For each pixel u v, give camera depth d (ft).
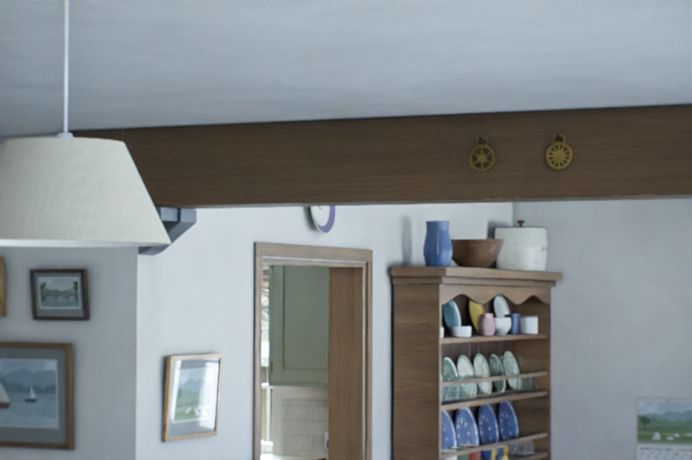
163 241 9.137
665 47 11.942
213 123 17.168
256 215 20.226
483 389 26.323
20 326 18.399
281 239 20.797
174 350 18.494
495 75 13.451
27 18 10.804
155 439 18.119
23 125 17.428
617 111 15.555
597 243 27.744
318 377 28.514
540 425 27.690
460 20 10.825
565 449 27.831
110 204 8.924
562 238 27.982
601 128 15.609
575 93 14.596
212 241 19.272
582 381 27.760
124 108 15.853
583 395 27.745
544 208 28.123
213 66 12.990
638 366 27.401
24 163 8.962
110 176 9.011
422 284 23.538
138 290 17.855
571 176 15.705
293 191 16.829
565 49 12.053
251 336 20.074
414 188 16.319
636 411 27.387
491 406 27.007
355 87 14.237
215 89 14.404
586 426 27.706
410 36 11.485
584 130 15.672
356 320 22.947
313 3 10.224
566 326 27.901
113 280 17.957
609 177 15.562
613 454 27.511
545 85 14.063
